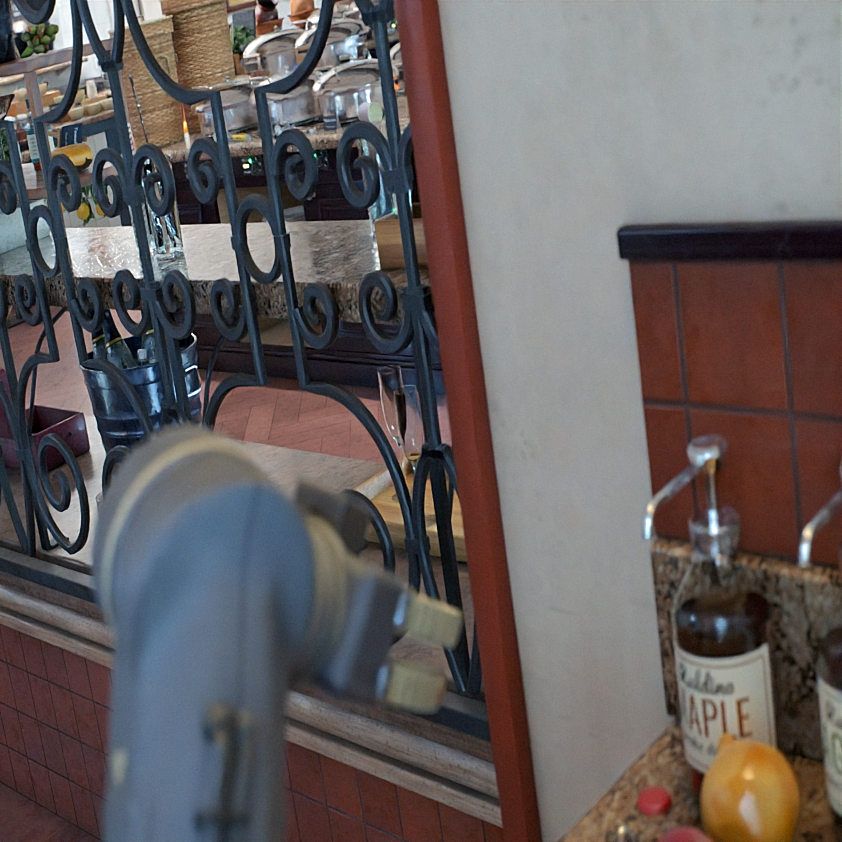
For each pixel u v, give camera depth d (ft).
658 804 3.783
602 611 4.397
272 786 1.807
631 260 3.924
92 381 10.890
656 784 3.907
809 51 3.417
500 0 4.078
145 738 1.759
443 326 4.481
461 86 4.274
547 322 4.260
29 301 8.931
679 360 3.890
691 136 3.721
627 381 4.090
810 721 3.820
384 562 6.932
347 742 7.860
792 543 3.770
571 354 4.221
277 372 21.538
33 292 8.917
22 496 11.252
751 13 3.504
